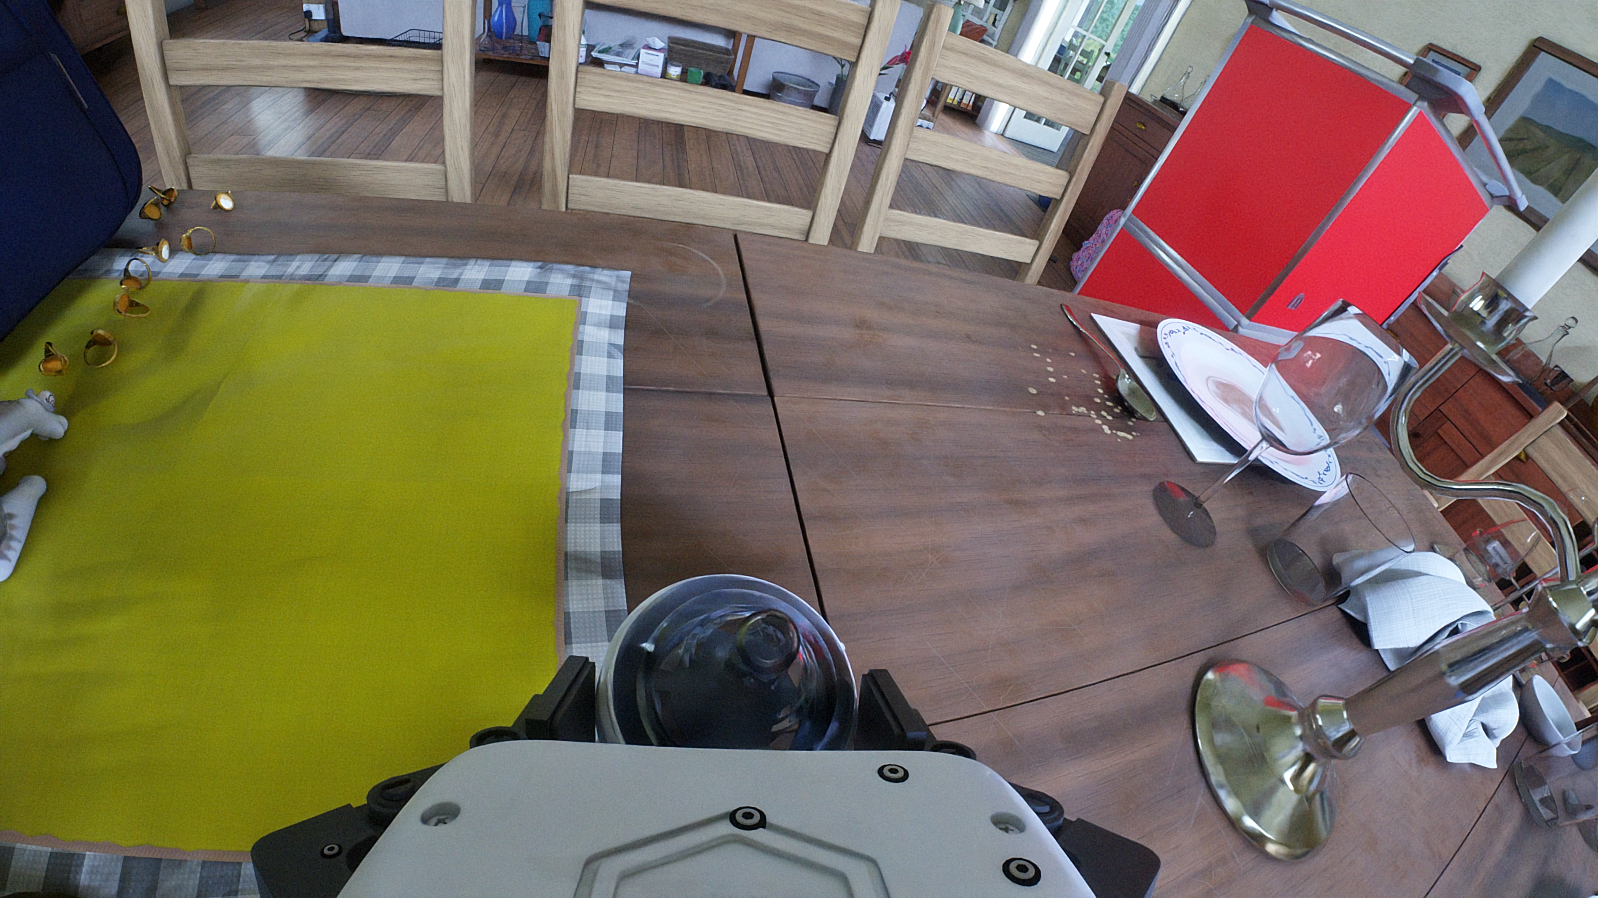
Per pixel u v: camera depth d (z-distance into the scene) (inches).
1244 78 34.91
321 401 9.98
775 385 14.63
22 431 6.14
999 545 13.24
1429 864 9.91
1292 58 31.41
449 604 8.45
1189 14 107.64
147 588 6.56
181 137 19.49
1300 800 9.61
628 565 10.11
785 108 28.51
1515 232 57.19
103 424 7.75
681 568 10.42
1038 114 34.86
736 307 16.40
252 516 8.04
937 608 11.52
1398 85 25.63
